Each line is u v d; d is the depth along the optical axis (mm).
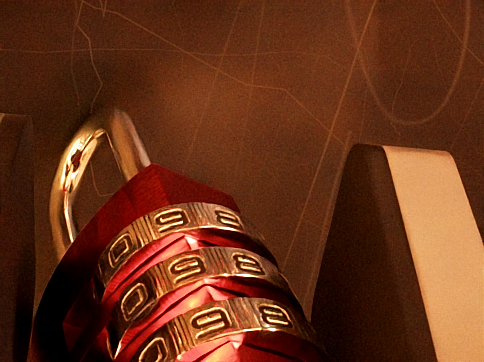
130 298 62
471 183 117
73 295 70
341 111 106
